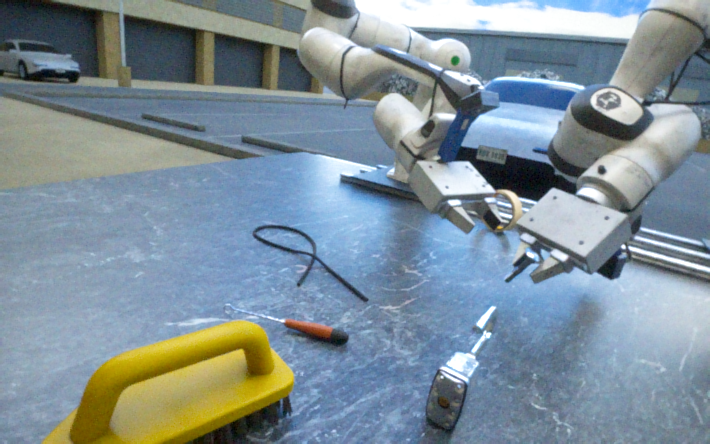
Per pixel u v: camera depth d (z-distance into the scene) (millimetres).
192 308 459
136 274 517
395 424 333
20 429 282
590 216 523
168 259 567
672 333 529
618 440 339
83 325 405
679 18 565
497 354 443
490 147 4039
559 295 604
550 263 524
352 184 1130
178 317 439
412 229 818
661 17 581
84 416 233
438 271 637
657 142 517
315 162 1374
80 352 367
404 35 971
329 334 425
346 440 312
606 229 496
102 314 427
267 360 310
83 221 660
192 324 430
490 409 361
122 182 896
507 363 429
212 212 776
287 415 329
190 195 862
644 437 344
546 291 612
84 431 235
